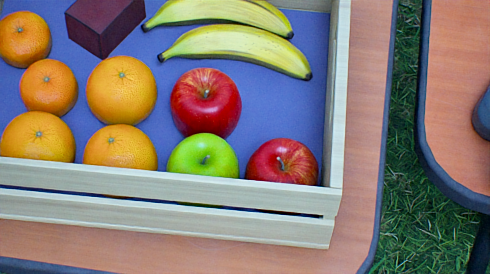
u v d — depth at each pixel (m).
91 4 1.140
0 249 1.060
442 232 1.907
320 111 1.143
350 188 1.109
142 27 1.163
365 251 1.074
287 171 1.039
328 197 0.973
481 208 1.123
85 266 1.054
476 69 1.192
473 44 1.209
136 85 1.072
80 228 1.074
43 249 1.061
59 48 1.171
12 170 0.981
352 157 1.128
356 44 1.203
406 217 1.920
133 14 1.165
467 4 1.238
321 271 1.061
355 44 1.203
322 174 1.088
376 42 1.205
